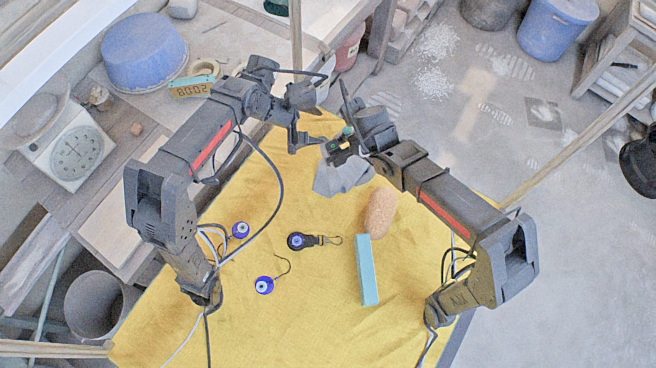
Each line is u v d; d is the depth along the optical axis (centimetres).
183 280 66.8
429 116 216.9
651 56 226.7
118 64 110.0
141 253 97.0
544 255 182.9
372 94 221.7
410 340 78.3
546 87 233.9
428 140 209.5
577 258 182.7
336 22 138.6
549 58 240.5
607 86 213.6
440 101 222.3
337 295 82.0
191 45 130.3
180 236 48.3
